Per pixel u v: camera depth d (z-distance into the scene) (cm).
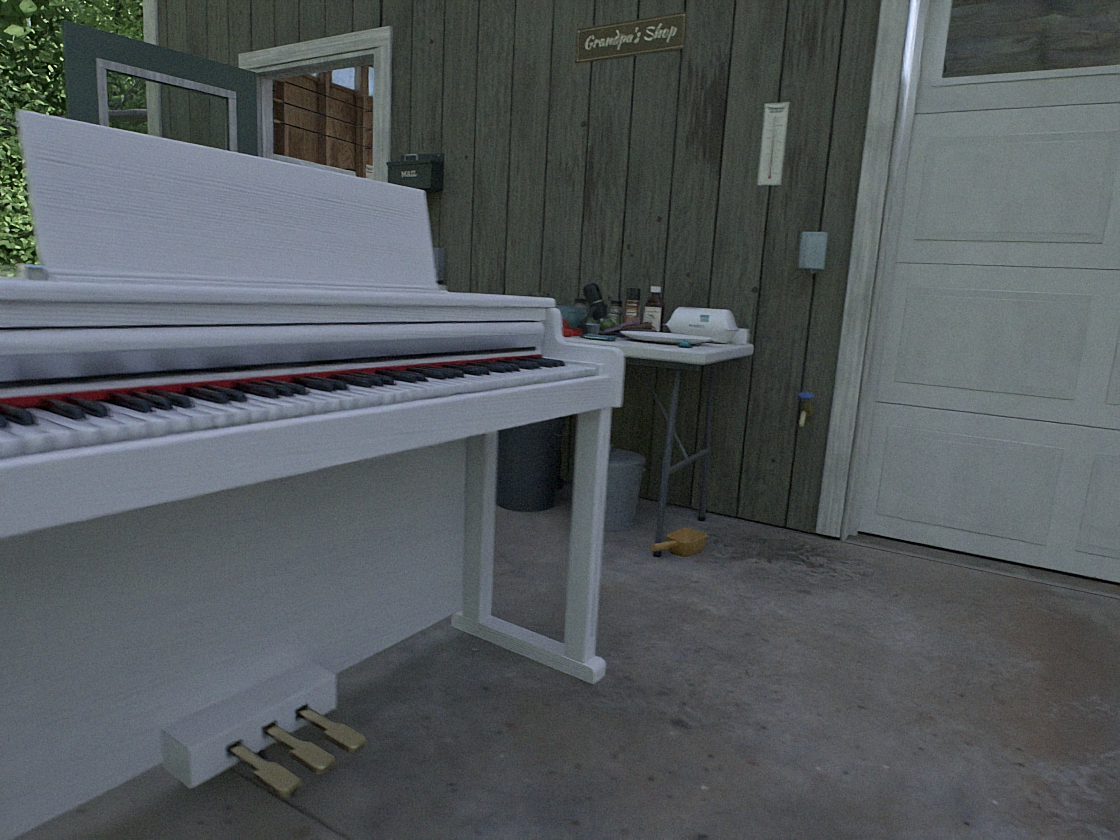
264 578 132.5
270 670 136.7
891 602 217.8
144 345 87.2
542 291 323.6
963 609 215.3
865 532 280.3
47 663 103.0
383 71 349.9
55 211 82.0
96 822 114.1
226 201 100.0
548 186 314.7
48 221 81.3
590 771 133.7
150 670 116.4
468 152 333.5
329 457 92.7
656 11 279.7
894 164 245.3
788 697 162.3
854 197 253.1
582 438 156.7
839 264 258.7
